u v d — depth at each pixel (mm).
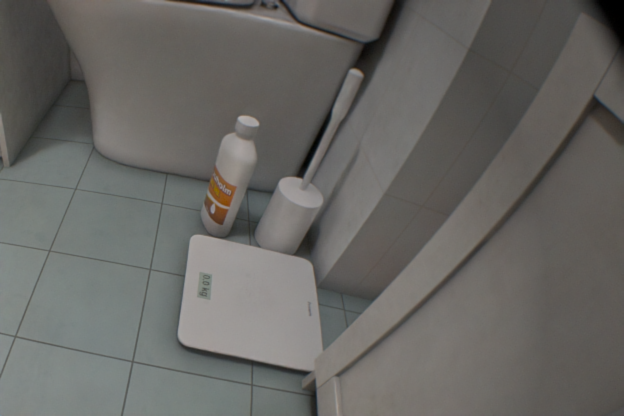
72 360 606
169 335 635
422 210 493
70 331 636
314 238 747
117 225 782
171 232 774
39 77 928
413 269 328
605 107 103
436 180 444
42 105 1005
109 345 622
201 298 651
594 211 126
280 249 729
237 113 701
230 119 718
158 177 880
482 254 238
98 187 852
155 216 801
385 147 495
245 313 635
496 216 217
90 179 869
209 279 675
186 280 673
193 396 574
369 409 373
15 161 908
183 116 742
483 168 397
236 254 713
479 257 242
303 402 567
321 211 727
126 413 557
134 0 528
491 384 210
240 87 640
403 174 459
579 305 138
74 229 772
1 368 594
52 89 1052
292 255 750
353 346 425
